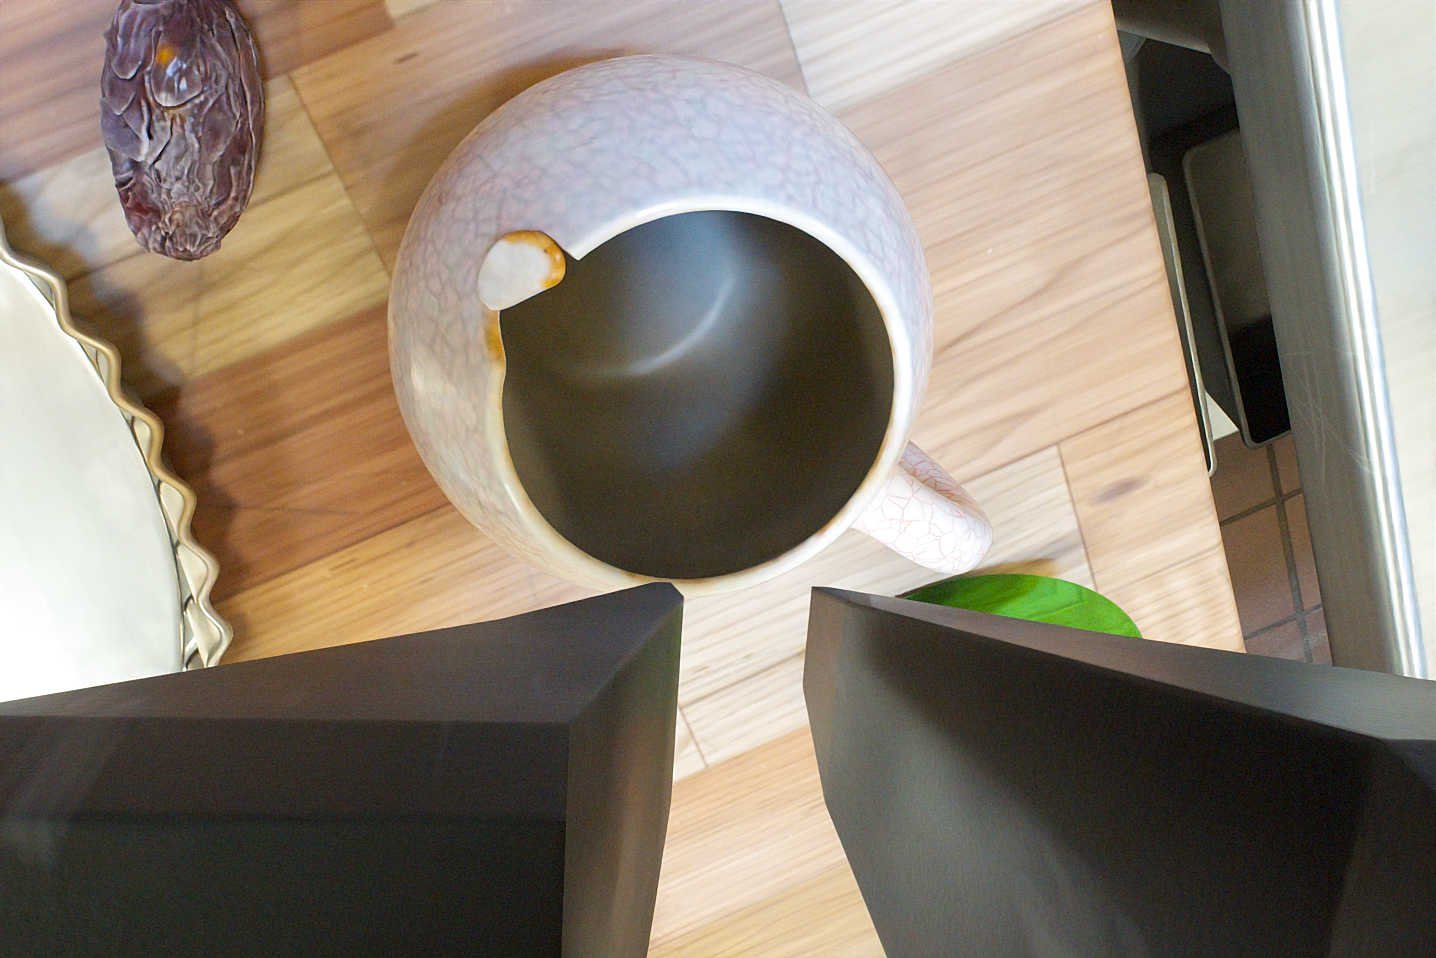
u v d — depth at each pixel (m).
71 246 0.251
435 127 0.256
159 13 0.222
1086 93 0.281
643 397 0.275
